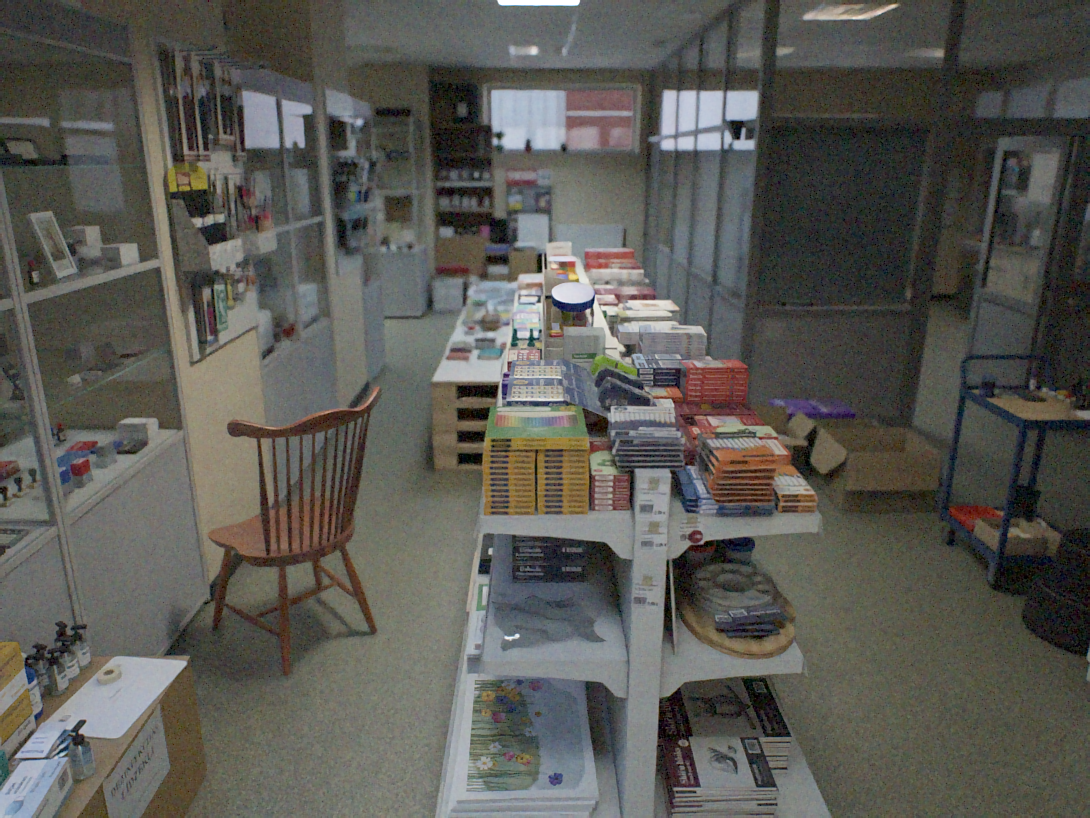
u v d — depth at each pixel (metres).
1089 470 4.992
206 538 3.438
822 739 2.667
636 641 1.507
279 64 5.082
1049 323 5.596
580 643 1.590
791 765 1.825
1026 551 3.524
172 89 2.999
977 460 5.152
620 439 1.437
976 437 5.580
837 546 3.999
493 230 10.280
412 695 2.879
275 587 3.600
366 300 6.674
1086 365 5.699
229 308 3.521
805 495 1.455
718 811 1.629
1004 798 2.423
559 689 2.006
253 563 2.928
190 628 3.284
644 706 1.550
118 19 2.805
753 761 1.684
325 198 5.362
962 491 4.669
